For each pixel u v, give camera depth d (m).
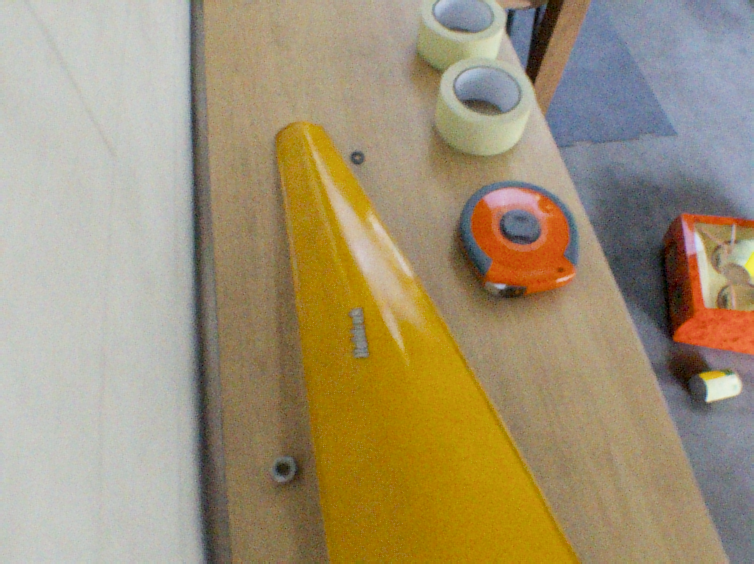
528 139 0.667
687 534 0.461
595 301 0.566
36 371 0.224
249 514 0.455
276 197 0.609
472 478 0.424
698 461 1.345
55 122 0.275
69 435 0.245
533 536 0.416
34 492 0.207
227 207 0.599
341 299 0.490
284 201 0.579
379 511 0.410
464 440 0.438
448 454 0.428
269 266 0.567
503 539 0.407
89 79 0.332
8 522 0.188
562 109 1.892
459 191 0.625
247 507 0.457
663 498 0.475
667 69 2.034
